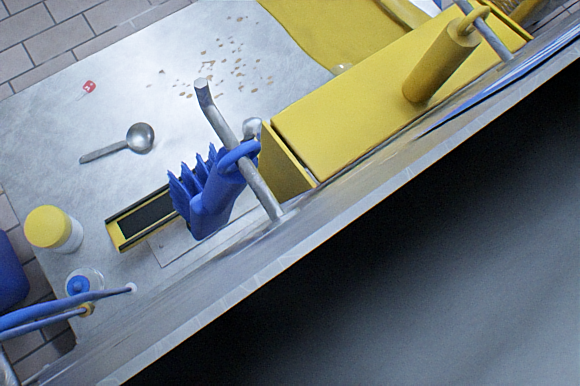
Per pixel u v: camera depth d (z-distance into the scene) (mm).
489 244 191
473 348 124
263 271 86
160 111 1108
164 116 1105
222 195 320
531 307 124
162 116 1104
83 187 1033
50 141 1065
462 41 375
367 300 225
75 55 2064
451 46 381
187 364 356
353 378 153
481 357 117
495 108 101
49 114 1088
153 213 877
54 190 1027
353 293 252
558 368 94
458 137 98
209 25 1200
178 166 1064
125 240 854
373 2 1254
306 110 460
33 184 1028
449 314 153
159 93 1125
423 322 160
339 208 105
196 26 1197
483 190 284
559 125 318
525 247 165
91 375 99
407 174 95
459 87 467
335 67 1179
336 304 253
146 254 991
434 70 412
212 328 448
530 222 184
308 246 88
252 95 1138
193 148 1081
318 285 329
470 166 392
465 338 132
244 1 1233
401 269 238
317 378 173
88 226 1004
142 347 88
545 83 614
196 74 1149
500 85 143
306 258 497
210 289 121
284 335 260
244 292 85
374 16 1240
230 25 1204
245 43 1188
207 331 450
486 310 140
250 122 1069
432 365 129
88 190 1032
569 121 309
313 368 185
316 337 220
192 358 366
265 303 395
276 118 456
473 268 178
